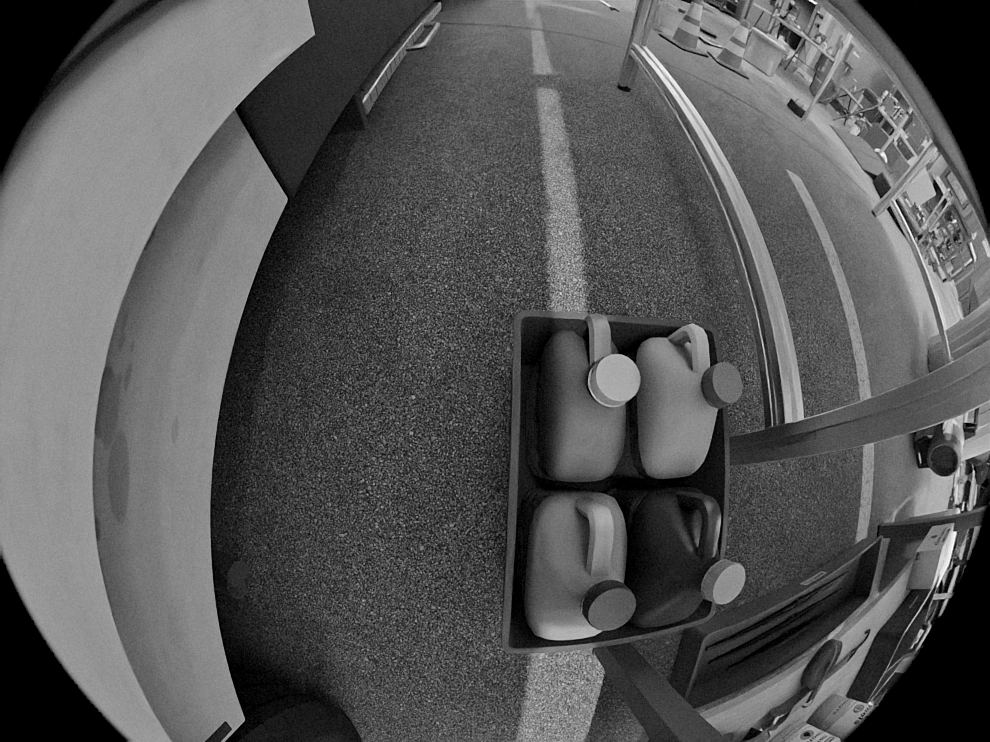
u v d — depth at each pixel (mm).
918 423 108
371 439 561
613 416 329
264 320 628
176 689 66
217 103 89
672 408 347
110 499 88
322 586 480
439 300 634
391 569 496
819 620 373
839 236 748
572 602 260
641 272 654
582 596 247
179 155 81
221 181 171
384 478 543
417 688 419
